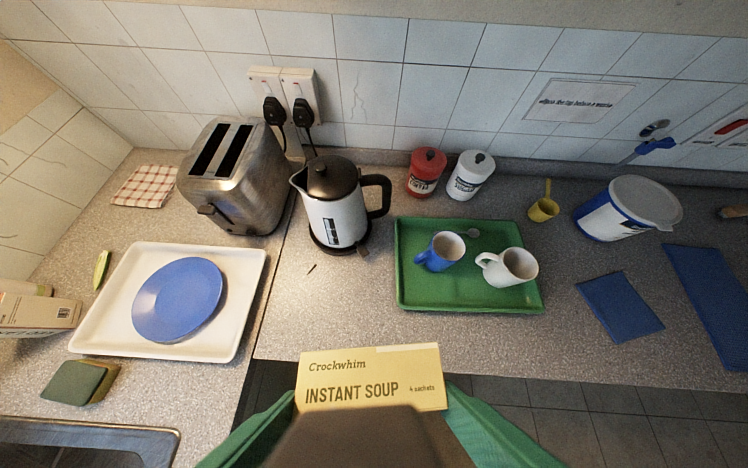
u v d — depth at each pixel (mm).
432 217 587
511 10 373
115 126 649
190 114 596
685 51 407
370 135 621
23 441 384
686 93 471
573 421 1137
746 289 546
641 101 492
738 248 599
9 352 447
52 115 539
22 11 415
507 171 695
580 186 688
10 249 489
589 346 478
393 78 481
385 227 603
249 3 386
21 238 504
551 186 686
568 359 465
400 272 530
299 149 686
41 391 419
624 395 1194
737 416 1163
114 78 520
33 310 416
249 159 452
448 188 649
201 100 557
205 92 537
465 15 382
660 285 545
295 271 540
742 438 1122
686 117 518
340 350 164
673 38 391
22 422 394
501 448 84
